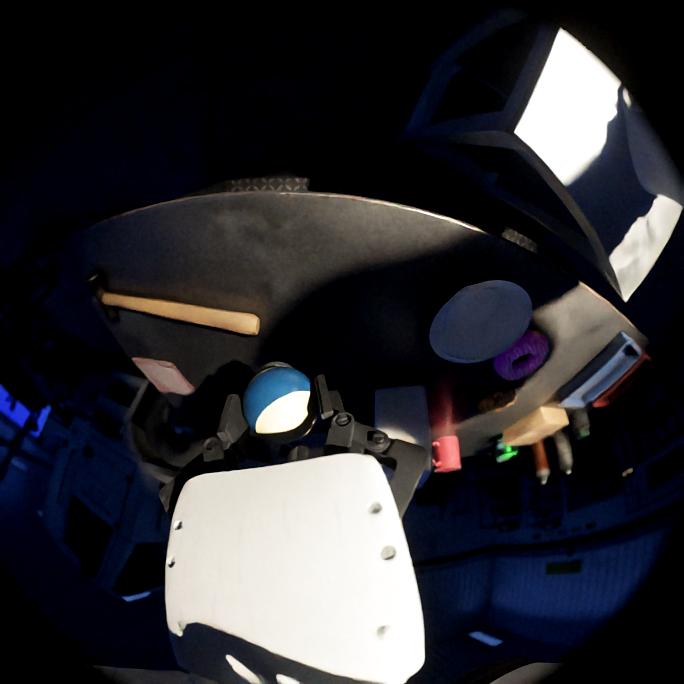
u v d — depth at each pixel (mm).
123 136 506
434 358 334
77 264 244
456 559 3760
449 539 4224
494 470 3085
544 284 195
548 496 2670
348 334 319
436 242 198
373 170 752
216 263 249
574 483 2260
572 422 440
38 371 1667
